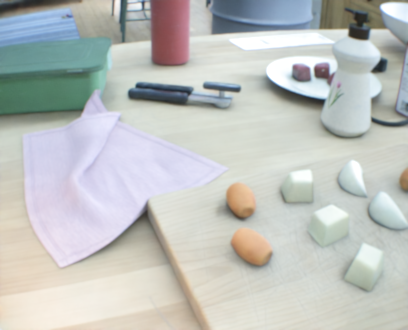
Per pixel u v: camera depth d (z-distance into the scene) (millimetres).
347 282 383
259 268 398
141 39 4045
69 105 687
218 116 688
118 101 727
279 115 697
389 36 1132
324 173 525
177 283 410
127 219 482
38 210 488
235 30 2601
